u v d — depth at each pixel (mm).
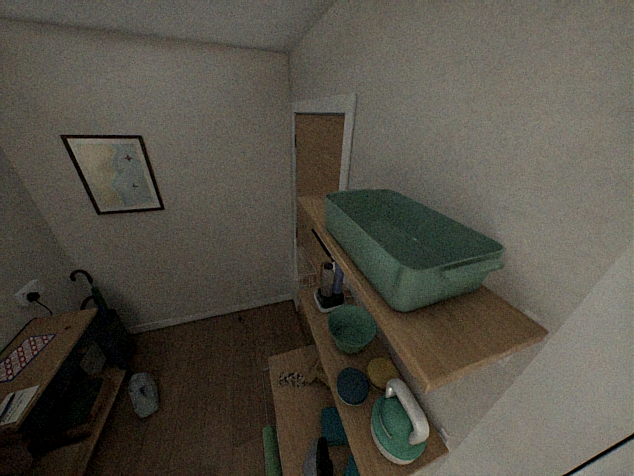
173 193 1676
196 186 1708
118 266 1787
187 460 1362
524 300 337
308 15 907
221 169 1711
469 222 408
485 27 343
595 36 240
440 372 238
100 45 1210
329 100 912
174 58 1335
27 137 1278
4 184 1253
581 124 258
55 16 1016
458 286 320
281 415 855
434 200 479
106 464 1327
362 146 735
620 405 254
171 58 1331
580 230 270
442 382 236
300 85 1325
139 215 1668
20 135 1265
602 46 236
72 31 1154
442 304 327
